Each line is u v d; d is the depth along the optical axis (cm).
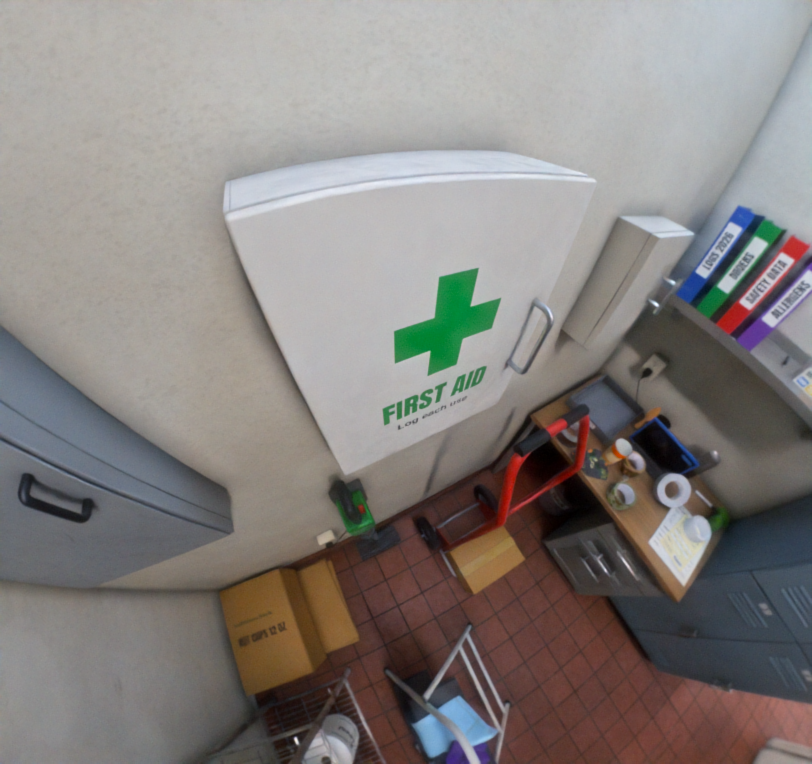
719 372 73.0
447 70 16.3
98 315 18.1
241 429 38.8
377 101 16.8
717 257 48.9
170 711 51.8
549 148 25.5
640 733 75.7
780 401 55.3
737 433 71.3
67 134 9.0
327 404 24.8
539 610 121.8
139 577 62.3
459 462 120.4
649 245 37.8
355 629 118.3
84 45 6.3
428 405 34.6
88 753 25.2
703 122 28.4
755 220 40.0
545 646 110.5
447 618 122.7
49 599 39.3
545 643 111.4
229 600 105.2
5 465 12.9
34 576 23.7
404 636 118.0
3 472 13.1
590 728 82.6
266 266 13.2
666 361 90.4
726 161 40.0
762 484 64.6
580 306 57.0
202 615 92.9
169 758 40.4
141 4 6.3
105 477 21.3
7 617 27.8
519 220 18.3
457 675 105.7
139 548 32.2
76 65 6.8
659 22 14.4
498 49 15.7
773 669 38.5
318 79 14.1
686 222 54.3
